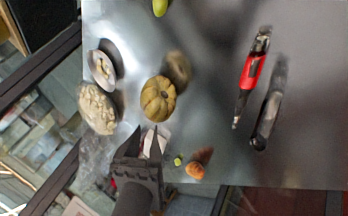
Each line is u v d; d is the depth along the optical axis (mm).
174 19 242
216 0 196
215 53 240
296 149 268
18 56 1761
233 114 296
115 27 323
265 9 175
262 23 185
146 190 204
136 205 185
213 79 271
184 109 368
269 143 292
